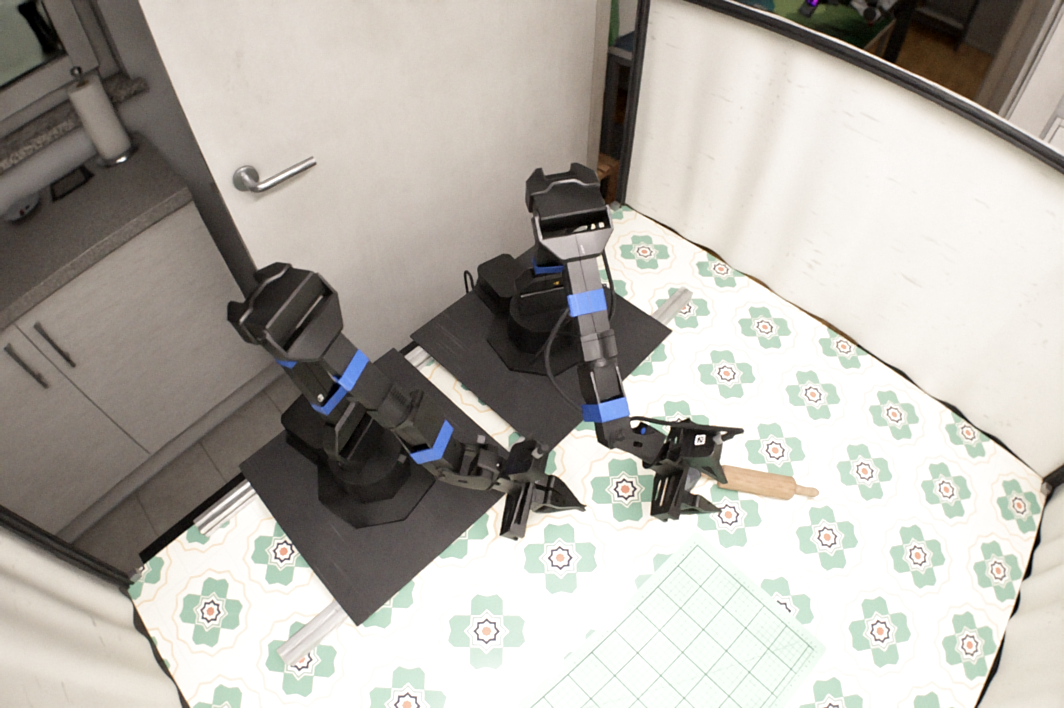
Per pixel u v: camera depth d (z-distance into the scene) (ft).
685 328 3.796
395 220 4.265
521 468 2.200
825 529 2.865
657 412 3.389
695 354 3.656
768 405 3.394
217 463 5.663
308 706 2.346
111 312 4.063
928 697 2.219
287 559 2.827
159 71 4.529
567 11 4.071
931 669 2.307
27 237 3.723
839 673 2.366
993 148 2.271
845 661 2.401
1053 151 1.996
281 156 3.238
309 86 3.074
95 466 4.626
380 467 2.770
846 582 2.664
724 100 3.358
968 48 13.782
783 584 2.690
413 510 2.900
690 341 3.725
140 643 2.389
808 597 2.634
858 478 3.046
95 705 1.672
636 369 3.591
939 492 2.942
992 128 2.155
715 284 4.052
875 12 5.620
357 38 3.084
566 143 5.126
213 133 2.826
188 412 5.291
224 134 2.879
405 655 2.528
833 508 2.940
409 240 4.508
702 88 3.437
